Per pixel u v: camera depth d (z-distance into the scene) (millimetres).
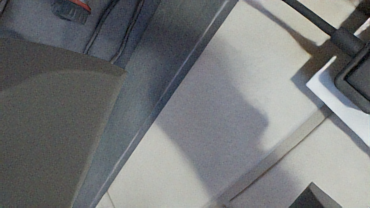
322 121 190
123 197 387
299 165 201
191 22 257
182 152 296
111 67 74
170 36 279
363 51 119
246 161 237
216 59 261
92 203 423
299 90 202
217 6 234
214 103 263
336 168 180
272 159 221
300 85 201
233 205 247
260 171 229
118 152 356
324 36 187
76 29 257
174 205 306
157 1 290
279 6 212
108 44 298
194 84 282
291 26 205
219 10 233
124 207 386
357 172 170
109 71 64
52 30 241
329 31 135
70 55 59
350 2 175
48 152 52
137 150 358
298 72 202
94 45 286
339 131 179
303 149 199
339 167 179
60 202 74
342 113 144
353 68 122
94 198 414
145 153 345
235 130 245
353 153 172
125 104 342
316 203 52
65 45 263
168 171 313
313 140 193
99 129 73
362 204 167
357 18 170
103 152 387
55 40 251
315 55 192
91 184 420
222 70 256
